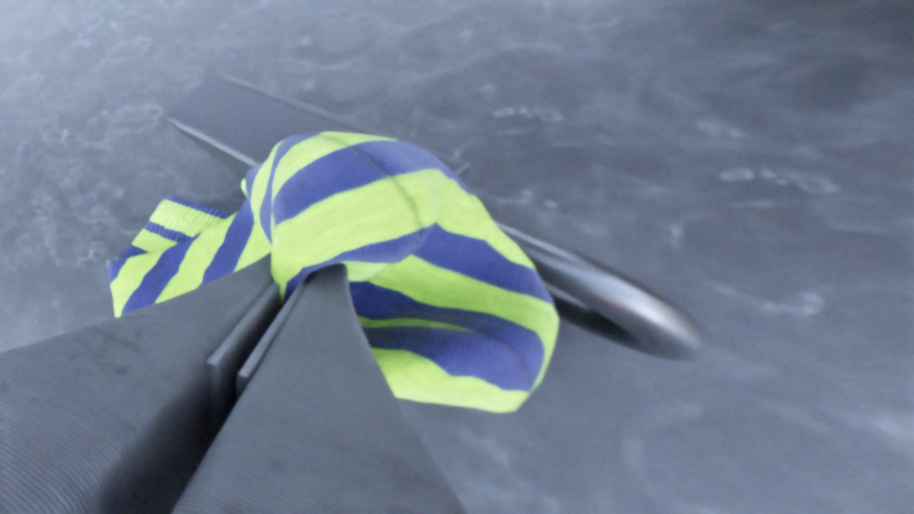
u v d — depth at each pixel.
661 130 0.129
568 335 0.113
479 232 0.081
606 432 0.100
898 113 0.108
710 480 0.090
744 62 0.129
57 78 0.314
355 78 0.192
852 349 0.091
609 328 0.096
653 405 0.099
